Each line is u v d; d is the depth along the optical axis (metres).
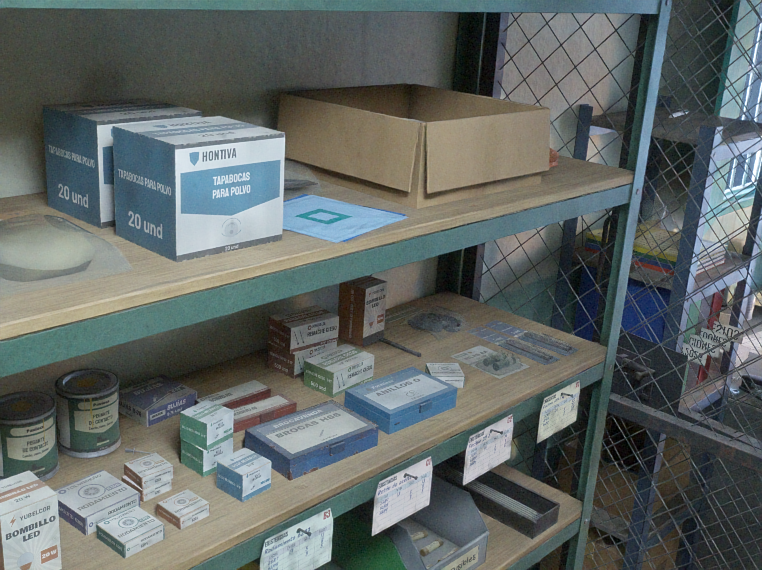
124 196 1.060
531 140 1.429
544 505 1.797
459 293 2.060
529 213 1.398
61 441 1.265
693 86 2.630
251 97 1.486
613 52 2.262
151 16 1.316
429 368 1.560
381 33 1.661
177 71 1.372
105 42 1.275
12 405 1.191
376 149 1.311
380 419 1.381
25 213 1.154
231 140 1.017
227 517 1.148
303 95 1.477
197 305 0.974
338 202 1.292
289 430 1.302
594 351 1.726
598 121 2.186
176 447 1.302
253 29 1.452
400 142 1.278
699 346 2.294
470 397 1.510
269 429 1.301
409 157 1.270
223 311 1.003
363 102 1.576
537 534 1.737
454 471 1.933
